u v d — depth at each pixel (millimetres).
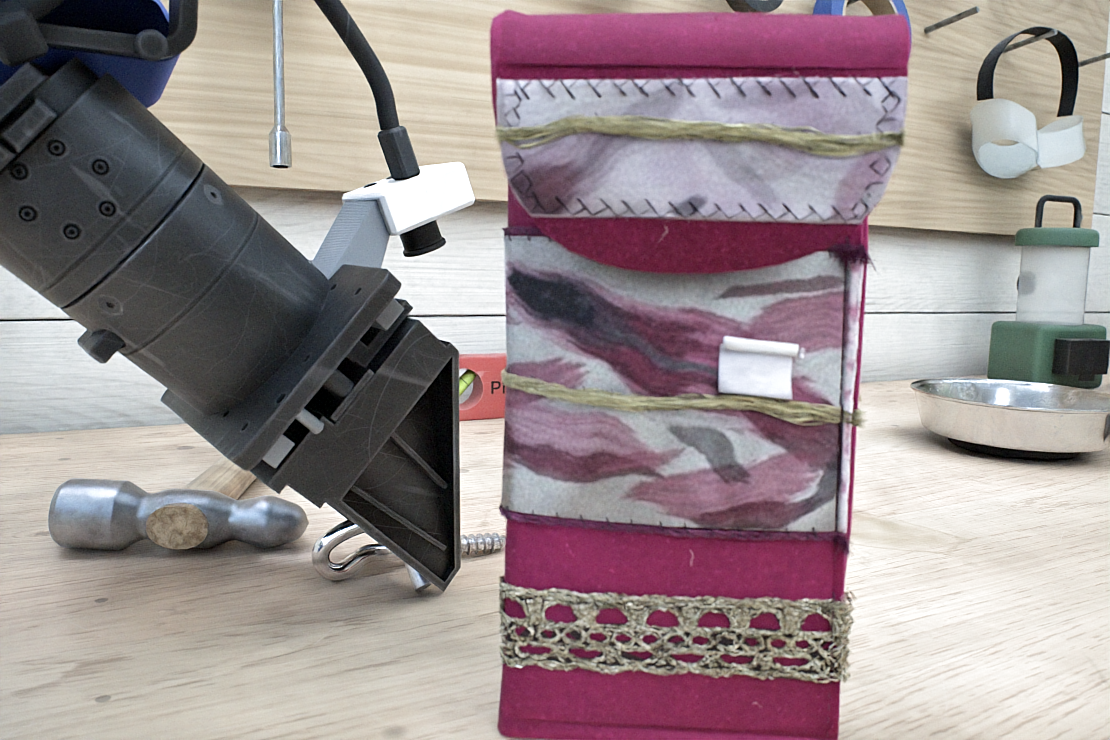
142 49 214
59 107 208
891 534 395
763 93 179
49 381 573
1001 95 965
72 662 249
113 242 217
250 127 593
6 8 200
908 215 915
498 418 667
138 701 228
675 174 183
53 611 284
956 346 1014
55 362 573
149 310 229
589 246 188
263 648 263
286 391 235
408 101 644
